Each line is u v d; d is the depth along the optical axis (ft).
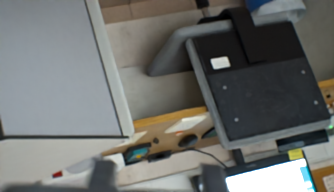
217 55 8.173
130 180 10.047
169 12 11.039
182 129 8.576
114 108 6.257
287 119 8.041
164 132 8.580
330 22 10.111
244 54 8.270
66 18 6.217
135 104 10.119
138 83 10.235
